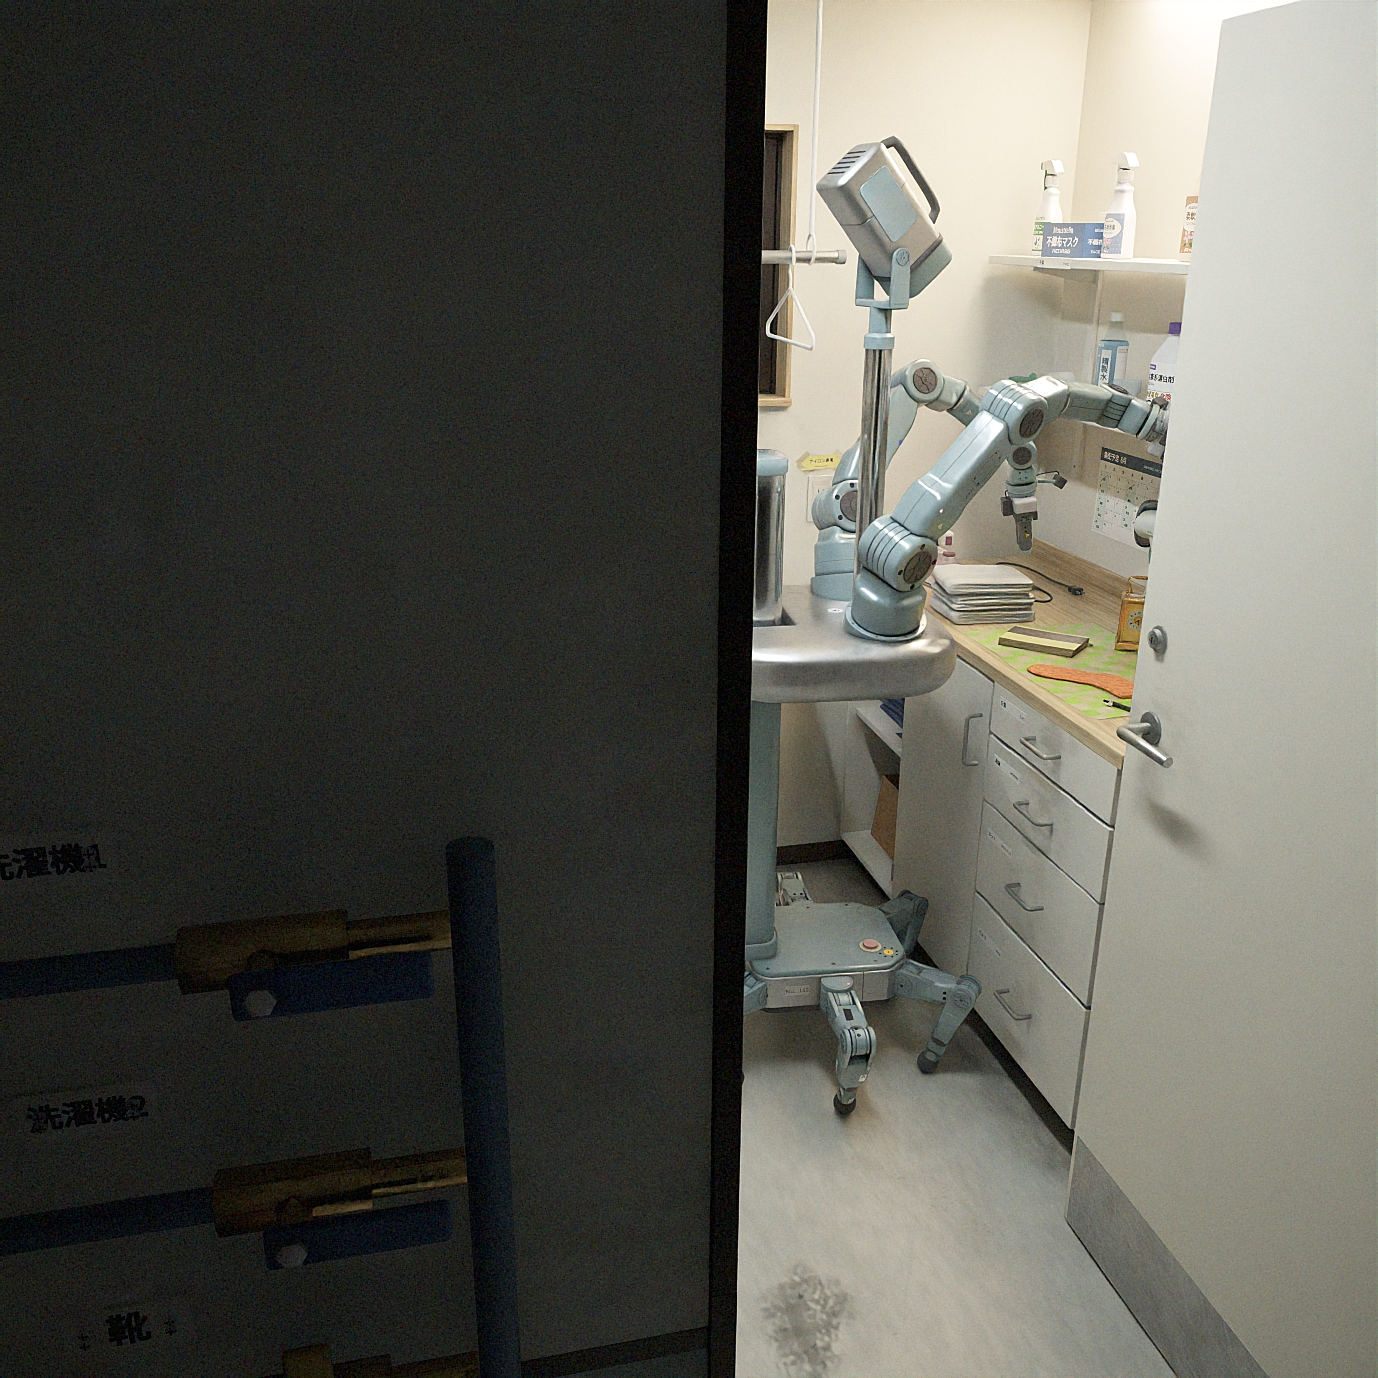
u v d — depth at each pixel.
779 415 3.245
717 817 0.622
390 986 0.537
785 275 3.154
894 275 2.286
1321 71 1.526
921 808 3.047
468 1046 0.589
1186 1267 1.991
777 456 2.397
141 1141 0.609
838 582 2.620
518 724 0.583
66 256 0.479
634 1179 0.686
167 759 0.551
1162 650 1.924
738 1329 2.133
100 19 0.457
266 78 0.475
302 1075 0.618
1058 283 3.302
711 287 0.538
